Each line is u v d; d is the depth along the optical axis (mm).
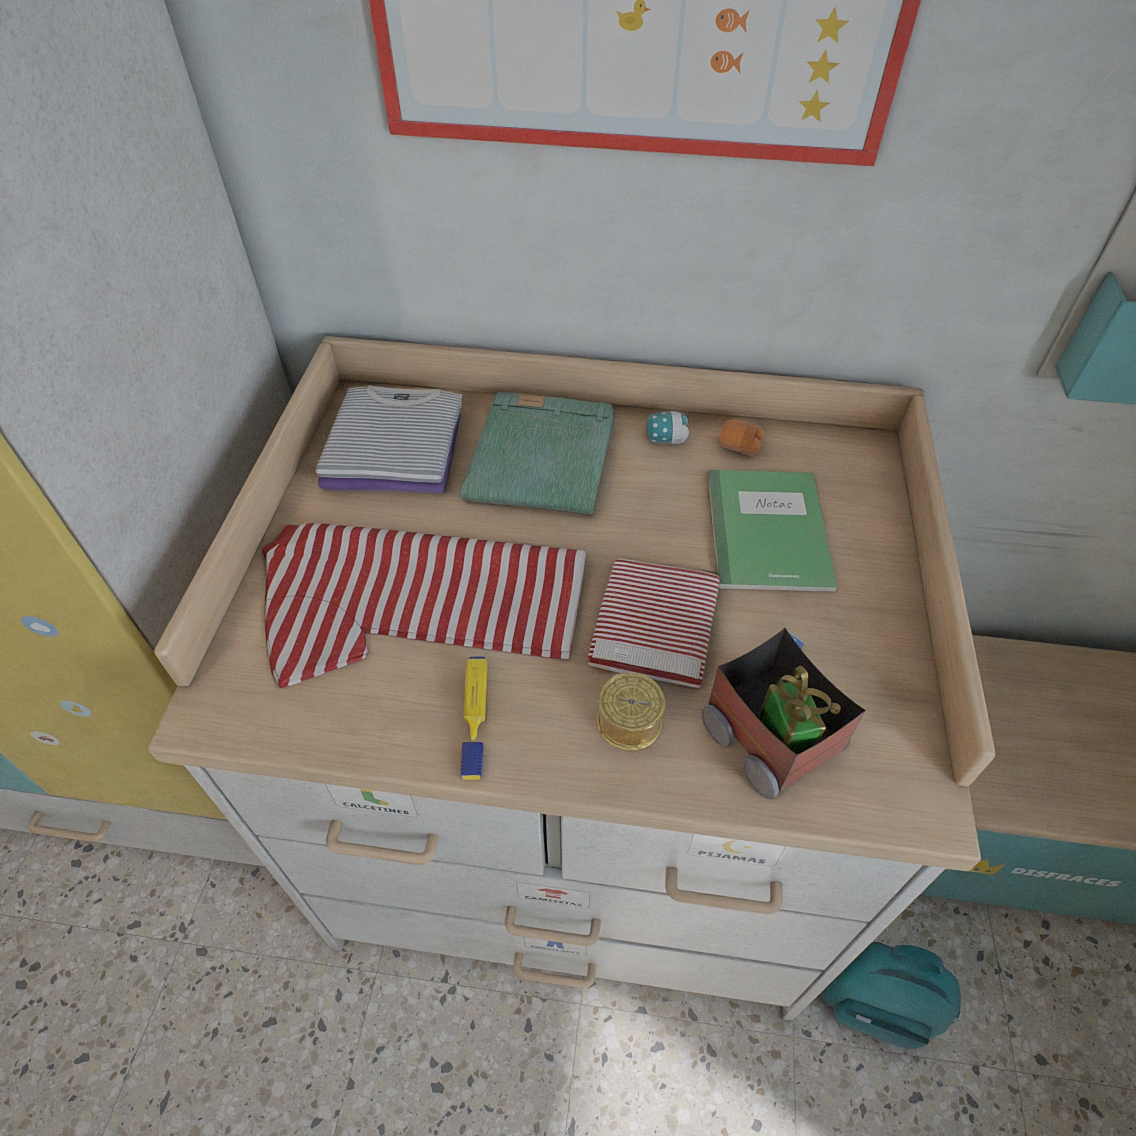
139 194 951
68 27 817
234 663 1003
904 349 1194
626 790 902
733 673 910
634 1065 1521
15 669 1141
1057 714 1491
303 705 967
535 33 937
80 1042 1542
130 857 1759
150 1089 1496
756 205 1063
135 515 1009
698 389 1256
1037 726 1475
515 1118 1469
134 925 1673
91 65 853
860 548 1120
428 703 969
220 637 1027
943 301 1129
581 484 1154
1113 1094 1494
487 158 1065
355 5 950
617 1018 1569
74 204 851
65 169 833
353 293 1250
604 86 970
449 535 1133
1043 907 1645
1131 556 1446
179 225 1033
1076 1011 1578
